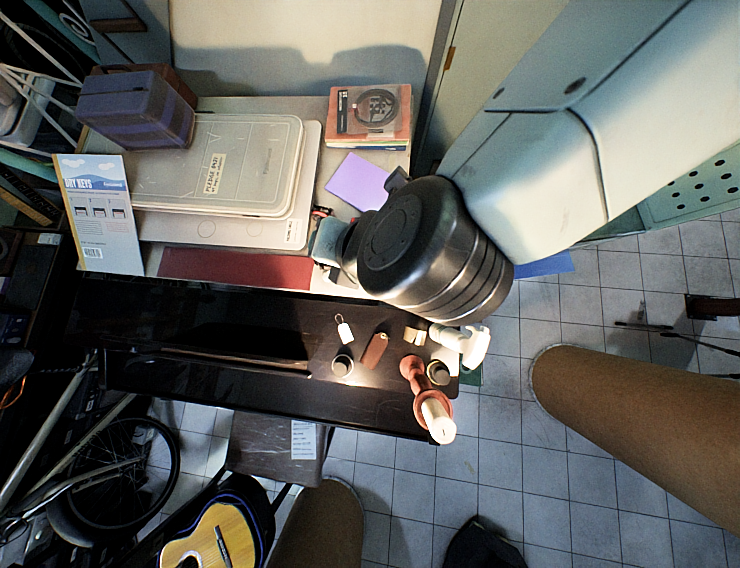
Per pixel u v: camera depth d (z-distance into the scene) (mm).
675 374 805
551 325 1386
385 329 577
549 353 1304
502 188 61
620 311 1362
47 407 1132
